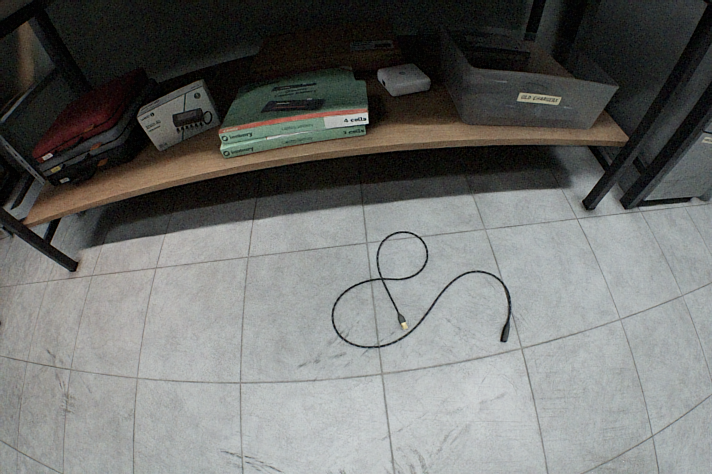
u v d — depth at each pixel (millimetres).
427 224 706
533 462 425
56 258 585
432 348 556
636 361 498
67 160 477
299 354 556
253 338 573
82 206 486
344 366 543
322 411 498
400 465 444
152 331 574
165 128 513
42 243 533
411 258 660
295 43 669
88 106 477
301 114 481
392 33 677
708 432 367
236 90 655
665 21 418
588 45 739
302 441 468
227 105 618
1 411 388
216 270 657
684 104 457
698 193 670
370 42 644
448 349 553
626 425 430
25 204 695
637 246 652
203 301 616
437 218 714
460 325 577
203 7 654
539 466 419
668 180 591
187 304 612
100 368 516
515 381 511
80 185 522
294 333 578
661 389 453
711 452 337
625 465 385
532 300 596
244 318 595
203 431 467
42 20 400
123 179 512
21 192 741
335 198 756
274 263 664
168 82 751
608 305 575
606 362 508
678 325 524
